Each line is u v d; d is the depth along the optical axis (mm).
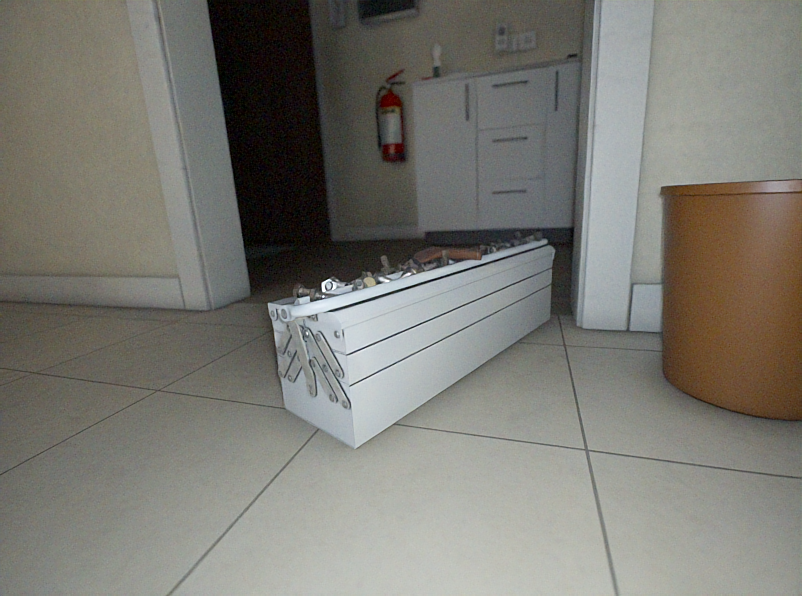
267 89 2716
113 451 444
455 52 2267
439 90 1968
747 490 334
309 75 2596
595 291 721
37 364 727
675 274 477
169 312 1054
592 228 696
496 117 1916
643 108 627
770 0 555
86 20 949
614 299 714
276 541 312
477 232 2152
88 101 1011
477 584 268
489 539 303
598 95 643
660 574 266
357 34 2416
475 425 455
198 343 793
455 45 2258
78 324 987
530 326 741
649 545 289
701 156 632
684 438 408
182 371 658
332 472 389
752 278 398
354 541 308
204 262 1022
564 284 1112
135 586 280
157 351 760
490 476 371
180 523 336
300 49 2570
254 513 342
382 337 433
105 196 1076
